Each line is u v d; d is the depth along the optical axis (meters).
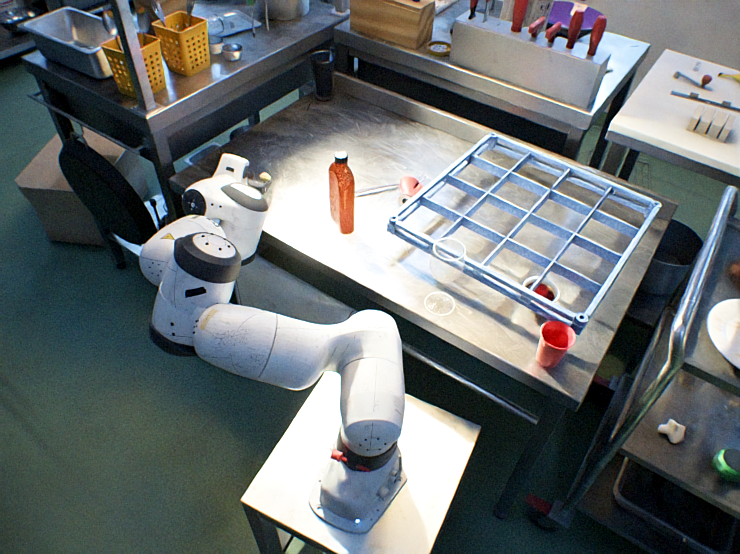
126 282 2.219
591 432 1.847
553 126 1.620
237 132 2.490
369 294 1.299
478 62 1.647
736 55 2.584
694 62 1.786
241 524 1.596
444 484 1.172
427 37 1.771
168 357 1.982
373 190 1.534
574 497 1.403
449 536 1.598
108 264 2.282
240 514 1.616
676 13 2.626
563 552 1.579
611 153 1.571
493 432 1.834
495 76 1.642
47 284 2.193
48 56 1.590
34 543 1.529
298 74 1.944
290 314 1.609
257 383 1.925
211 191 1.213
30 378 1.895
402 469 1.181
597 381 1.855
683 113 1.549
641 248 1.418
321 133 1.719
